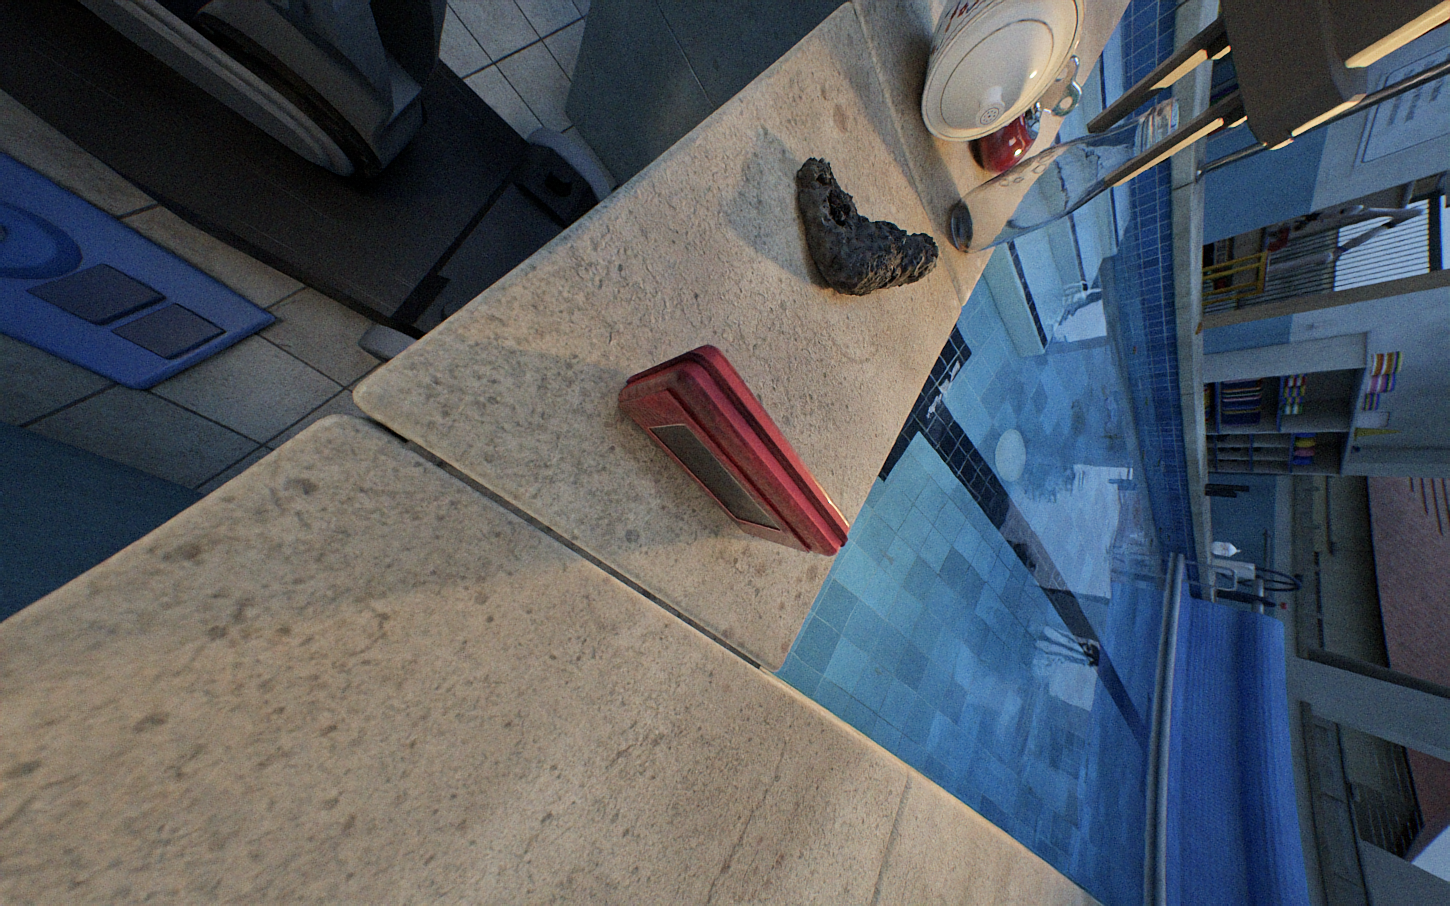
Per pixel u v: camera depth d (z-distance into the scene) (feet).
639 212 0.654
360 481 0.461
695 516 0.741
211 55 1.470
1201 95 4.473
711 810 0.787
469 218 2.302
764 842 0.880
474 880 0.548
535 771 0.586
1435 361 12.004
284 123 1.591
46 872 0.376
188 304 2.027
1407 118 9.466
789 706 0.917
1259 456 14.698
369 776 0.479
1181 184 4.807
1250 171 10.717
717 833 0.798
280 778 0.439
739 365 0.794
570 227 0.600
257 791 0.431
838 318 0.982
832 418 0.980
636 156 3.033
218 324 2.074
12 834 0.367
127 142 1.692
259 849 0.436
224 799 0.420
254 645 0.422
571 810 0.621
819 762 0.990
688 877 0.759
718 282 0.756
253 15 1.382
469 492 0.529
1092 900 2.694
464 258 2.234
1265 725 8.527
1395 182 10.075
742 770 0.834
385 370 0.476
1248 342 13.322
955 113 1.112
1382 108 9.476
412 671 0.496
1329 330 12.323
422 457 0.505
